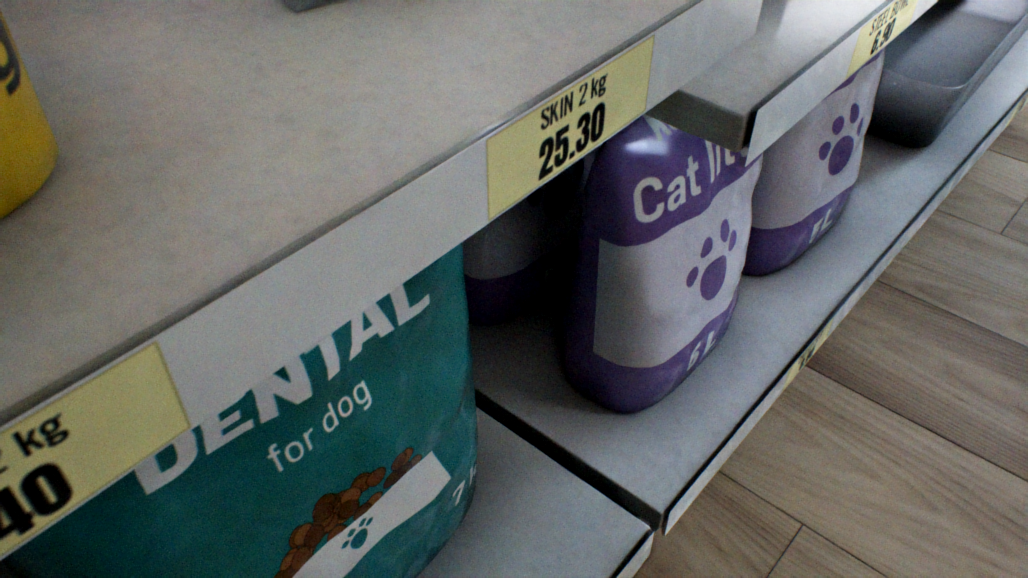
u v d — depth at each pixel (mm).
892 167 1013
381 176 248
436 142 262
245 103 275
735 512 819
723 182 660
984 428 901
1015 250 1110
